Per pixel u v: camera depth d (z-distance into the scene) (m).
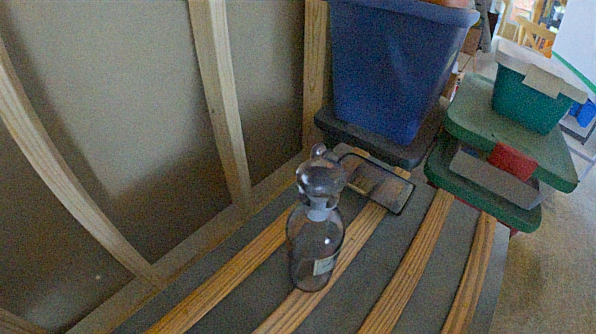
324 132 0.874
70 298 0.554
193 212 0.897
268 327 0.304
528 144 0.479
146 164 0.620
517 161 0.444
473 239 0.409
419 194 0.501
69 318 0.570
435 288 0.345
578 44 0.617
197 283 0.357
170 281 0.761
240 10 0.587
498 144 0.461
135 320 0.297
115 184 0.562
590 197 1.041
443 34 0.451
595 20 0.461
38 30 0.254
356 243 0.408
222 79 0.515
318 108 0.918
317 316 0.324
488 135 0.493
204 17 0.429
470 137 0.508
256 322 0.316
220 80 0.514
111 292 0.709
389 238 0.423
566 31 0.765
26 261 0.393
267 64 0.794
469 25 0.415
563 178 0.381
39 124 0.291
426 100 0.591
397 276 0.358
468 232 0.422
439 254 0.392
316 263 0.264
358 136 0.755
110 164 0.524
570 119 1.763
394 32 0.526
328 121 0.818
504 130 0.522
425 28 0.466
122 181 0.577
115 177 0.553
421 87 0.567
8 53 0.227
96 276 0.623
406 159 0.677
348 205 0.482
